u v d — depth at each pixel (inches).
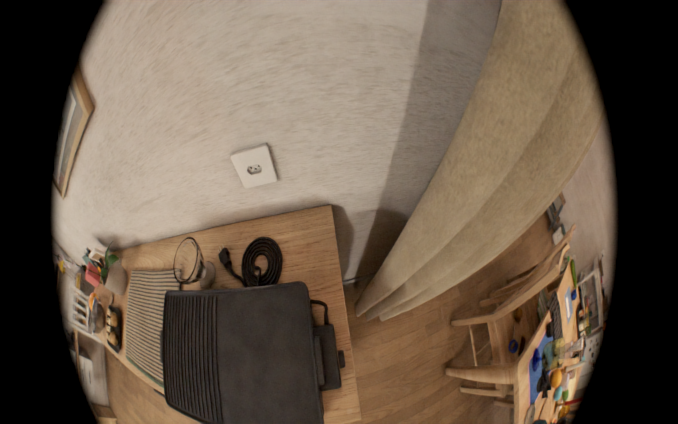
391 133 13.92
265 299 11.85
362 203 20.88
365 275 45.58
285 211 19.27
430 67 9.57
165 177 11.20
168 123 8.15
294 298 11.97
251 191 15.86
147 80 5.15
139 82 4.77
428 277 13.35
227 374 9.21
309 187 17.19
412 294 16.77
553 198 5.86
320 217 19.01
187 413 6.87
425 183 20.07
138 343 10.10
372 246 31.47
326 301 15.40
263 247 17.53
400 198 21.56
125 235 14.02
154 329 11.72
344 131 13.17
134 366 8.59
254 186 14.98
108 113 3.79
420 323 41.62
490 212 6.47
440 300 43.83
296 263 16.88
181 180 12.22
